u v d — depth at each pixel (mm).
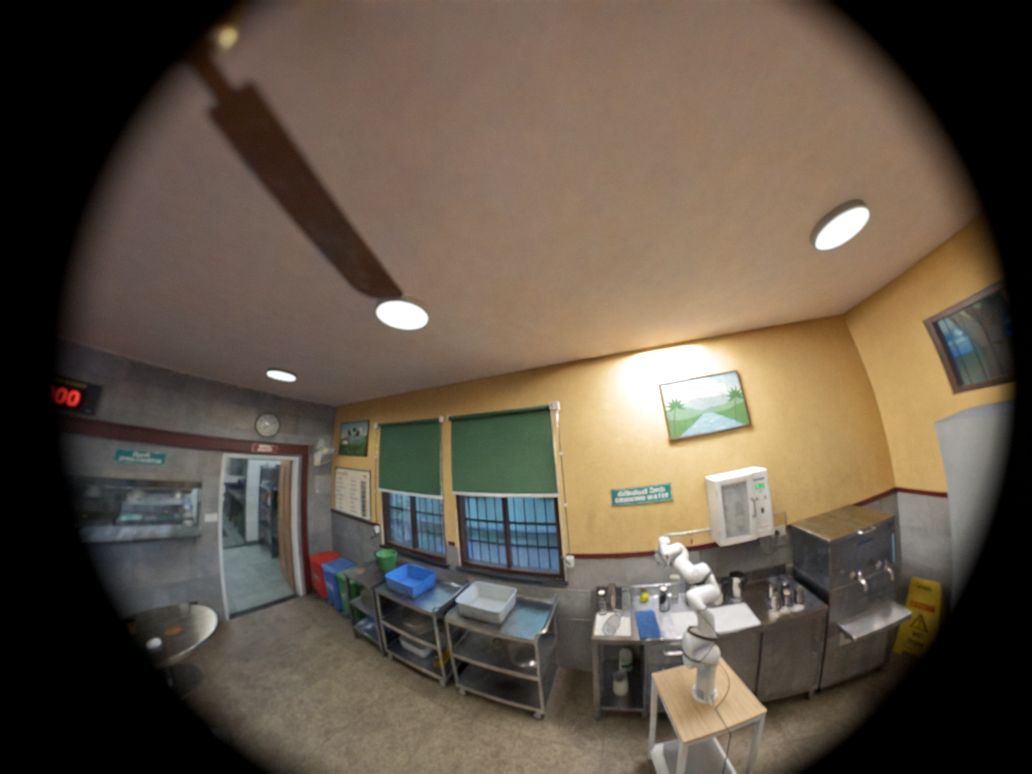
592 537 1645
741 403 1528
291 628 1239
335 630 1441
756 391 1516
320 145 348
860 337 1156
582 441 1903
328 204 238
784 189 492
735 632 750
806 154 355
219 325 852
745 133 367
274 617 1280
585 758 515
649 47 236
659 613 1116
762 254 817
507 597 1522
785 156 387
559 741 647
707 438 1573
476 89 328
